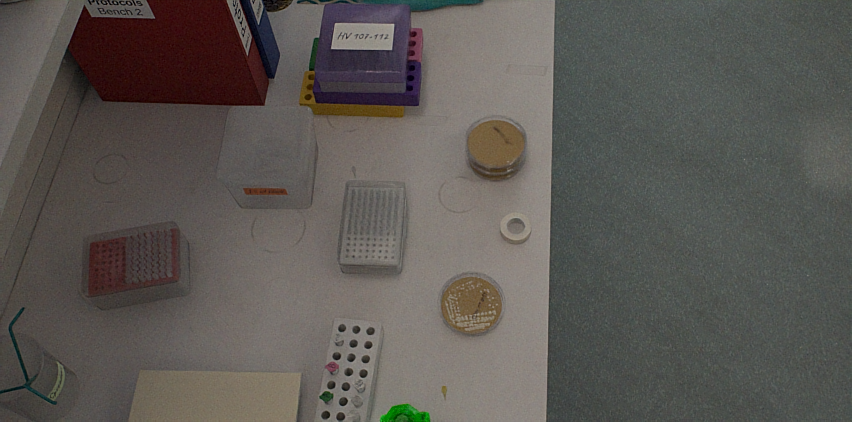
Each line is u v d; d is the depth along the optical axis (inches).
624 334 79.24
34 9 26.37
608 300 81.04
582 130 91.17
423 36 52.48
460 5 53.69
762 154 88.86
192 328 43.07
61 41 26.12
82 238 45.96
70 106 49.53
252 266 44.75
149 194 47.25
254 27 47.04
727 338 78.71
